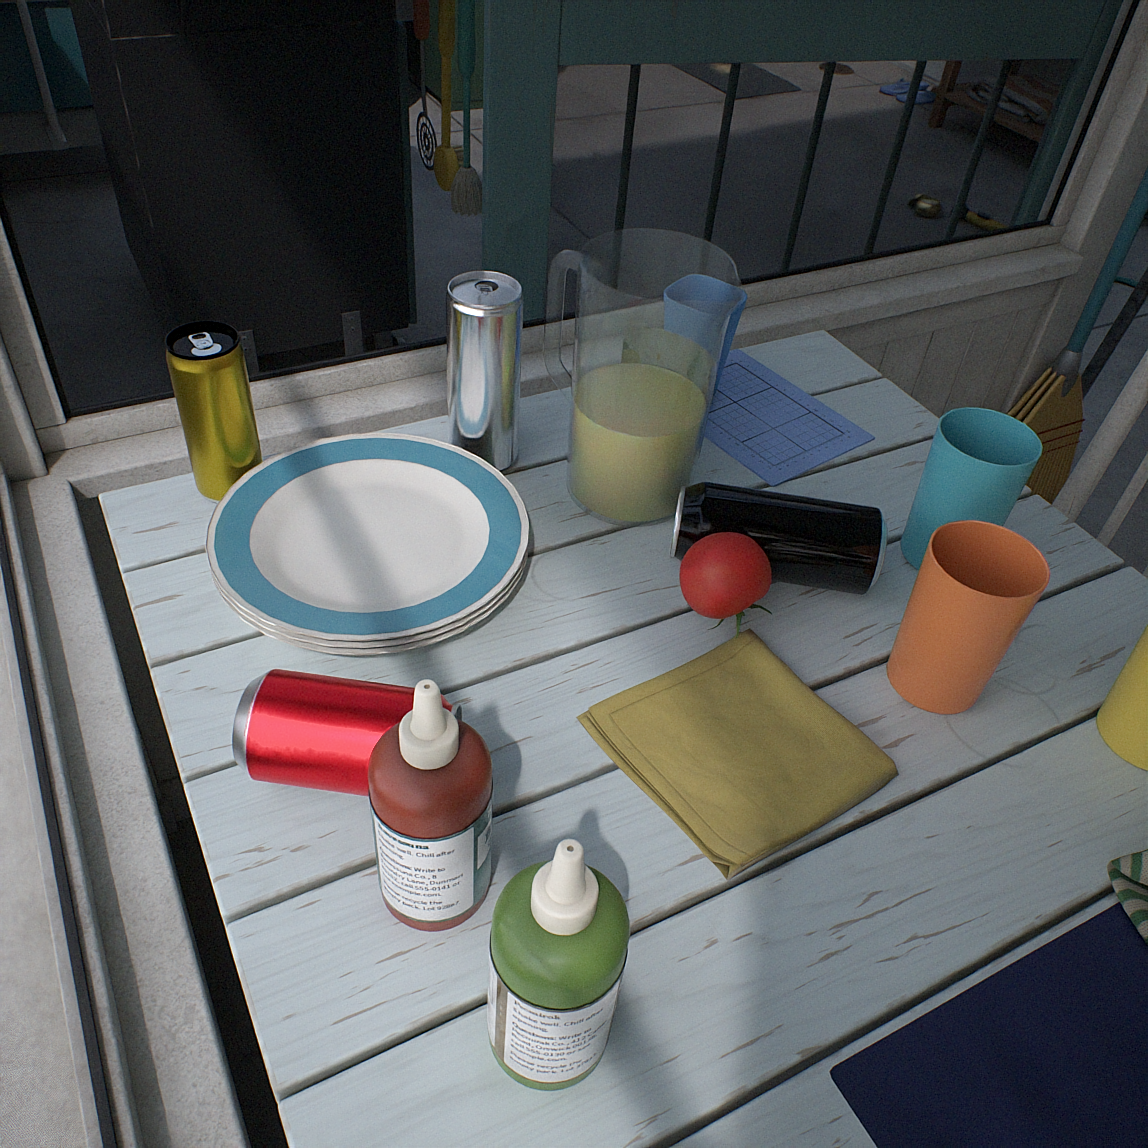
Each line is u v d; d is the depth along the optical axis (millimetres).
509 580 704
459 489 784
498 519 755
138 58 1694
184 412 735
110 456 1019
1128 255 3058
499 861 581
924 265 1452
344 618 670
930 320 1499
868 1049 516
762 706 674
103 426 1024
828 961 550
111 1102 557
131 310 2424
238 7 1715
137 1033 613
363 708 572
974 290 1461
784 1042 517
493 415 798
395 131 1974
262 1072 1188
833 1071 507
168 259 1926
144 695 1253
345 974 527
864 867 595
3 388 921
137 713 1267
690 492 746
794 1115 491
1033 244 1538
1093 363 2138
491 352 759
